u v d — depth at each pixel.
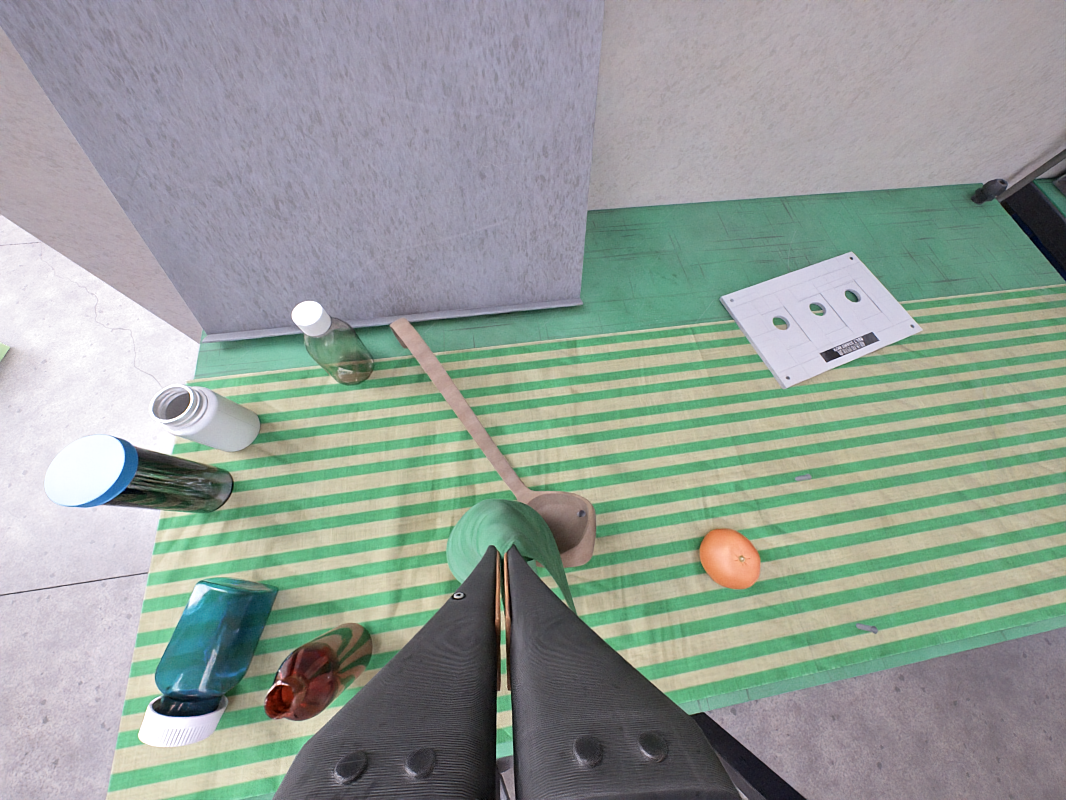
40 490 1.093
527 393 0.423
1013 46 0.412
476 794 0.052
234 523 0.357
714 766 0.054
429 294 0.430
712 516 0.382
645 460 0.401
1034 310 0.508
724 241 0.528
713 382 0.441
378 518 0.365
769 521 0.383
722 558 0.334
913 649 0.345
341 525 0.361
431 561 0.353
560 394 0.425
